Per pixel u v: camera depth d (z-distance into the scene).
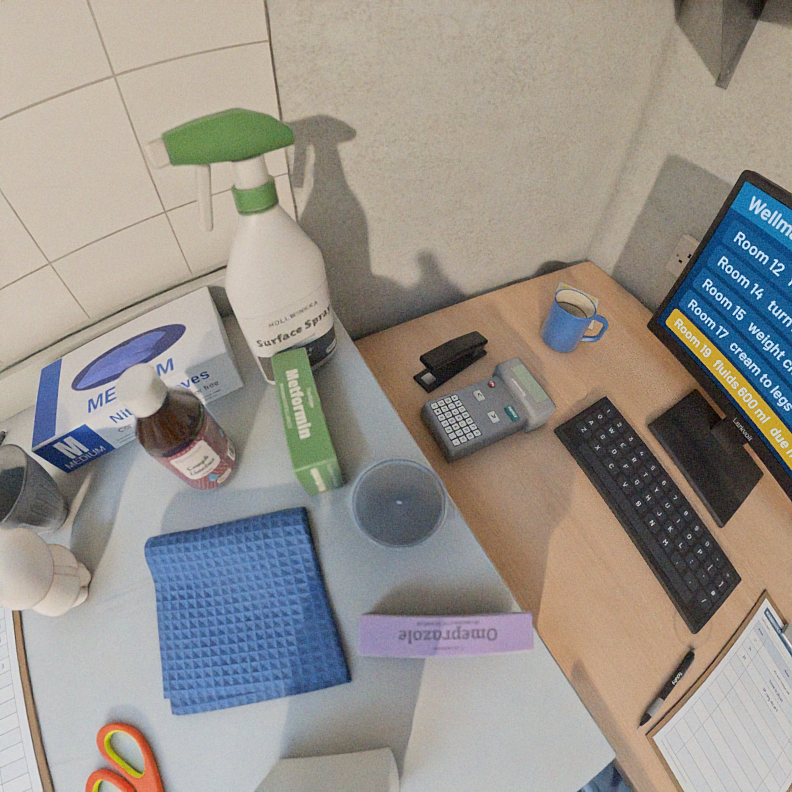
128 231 0.304
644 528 0.408
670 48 0.396
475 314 0.664
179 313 0.347
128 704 0.175
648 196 0.603
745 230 0.319
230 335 0.405
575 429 0.505
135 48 0.185
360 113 0.343
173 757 0.157
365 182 0.421
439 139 0.414
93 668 0.185
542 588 0.381
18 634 0.184
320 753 0.173
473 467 0.482
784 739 0.213
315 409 0.278
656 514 0.417
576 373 0.585
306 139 0.340
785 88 0.283
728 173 0.430
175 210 0.320
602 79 0.420
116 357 0.301
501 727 0.184
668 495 0.430
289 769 0.151
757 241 0.309
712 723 0.247
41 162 0.204
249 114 0.174
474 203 0.534
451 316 0.659
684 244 0.554
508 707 0.193
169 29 0.188
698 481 0.444
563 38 0.343
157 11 0.172
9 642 0.177
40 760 0.131
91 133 0.215
